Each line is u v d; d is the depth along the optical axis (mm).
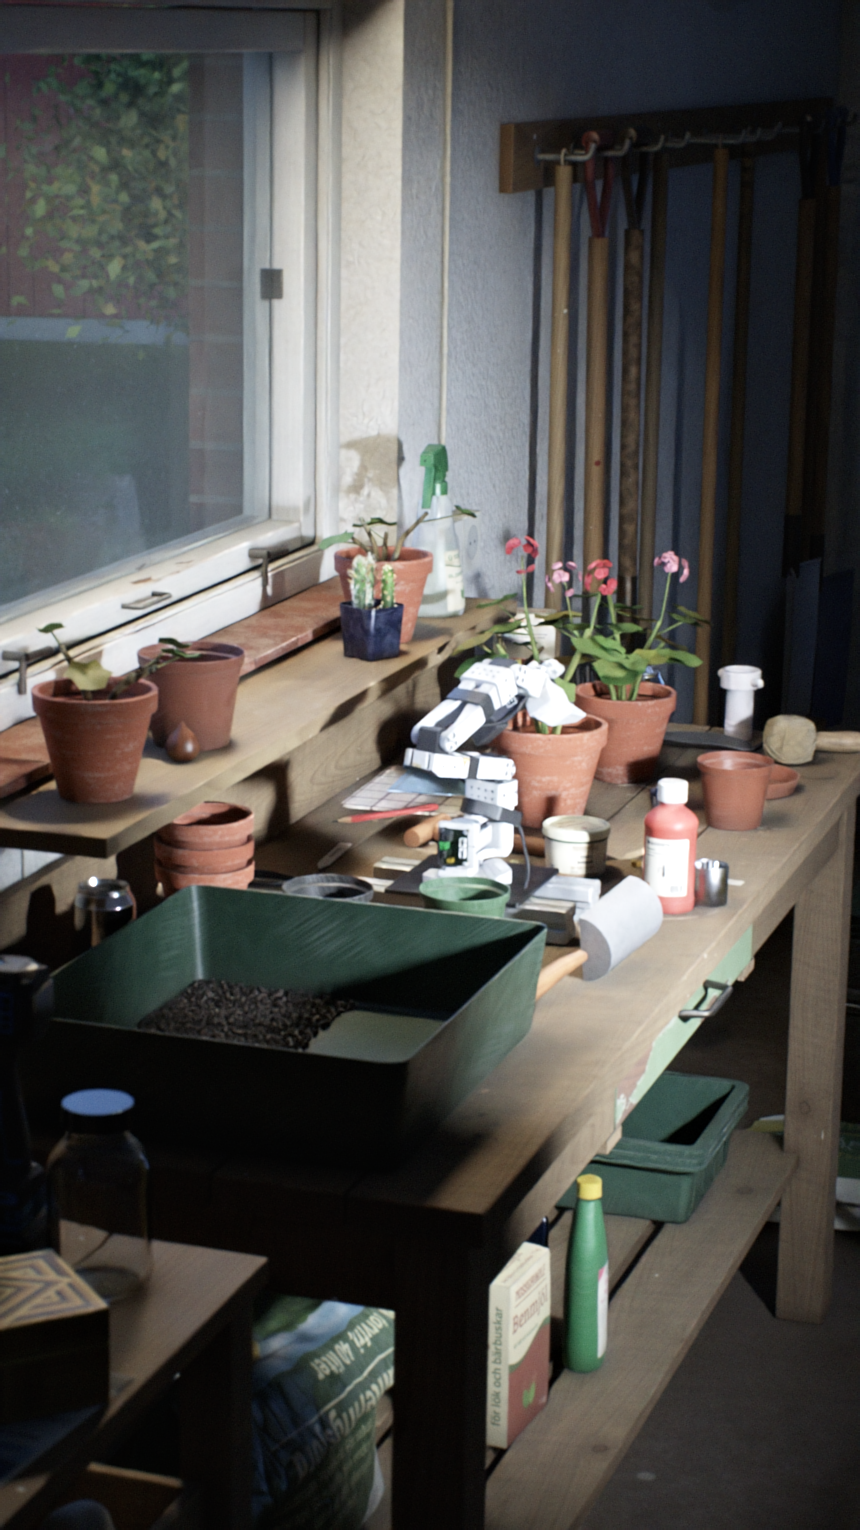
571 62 4792
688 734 4289
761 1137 4455
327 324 4106
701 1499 3908
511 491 4694
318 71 4035
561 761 3793
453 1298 2673
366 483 4190
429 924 3091
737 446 5916
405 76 4056
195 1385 2364
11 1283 2152
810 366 6181
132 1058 2719
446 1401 2698
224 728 3301
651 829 3457
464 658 4466
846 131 6832
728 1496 3917
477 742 3486
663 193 5117
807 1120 4375
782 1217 4421
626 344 5017
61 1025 2733
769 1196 4230
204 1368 2358
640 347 5022
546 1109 2841
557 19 4698
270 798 3758
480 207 4417
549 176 4658
